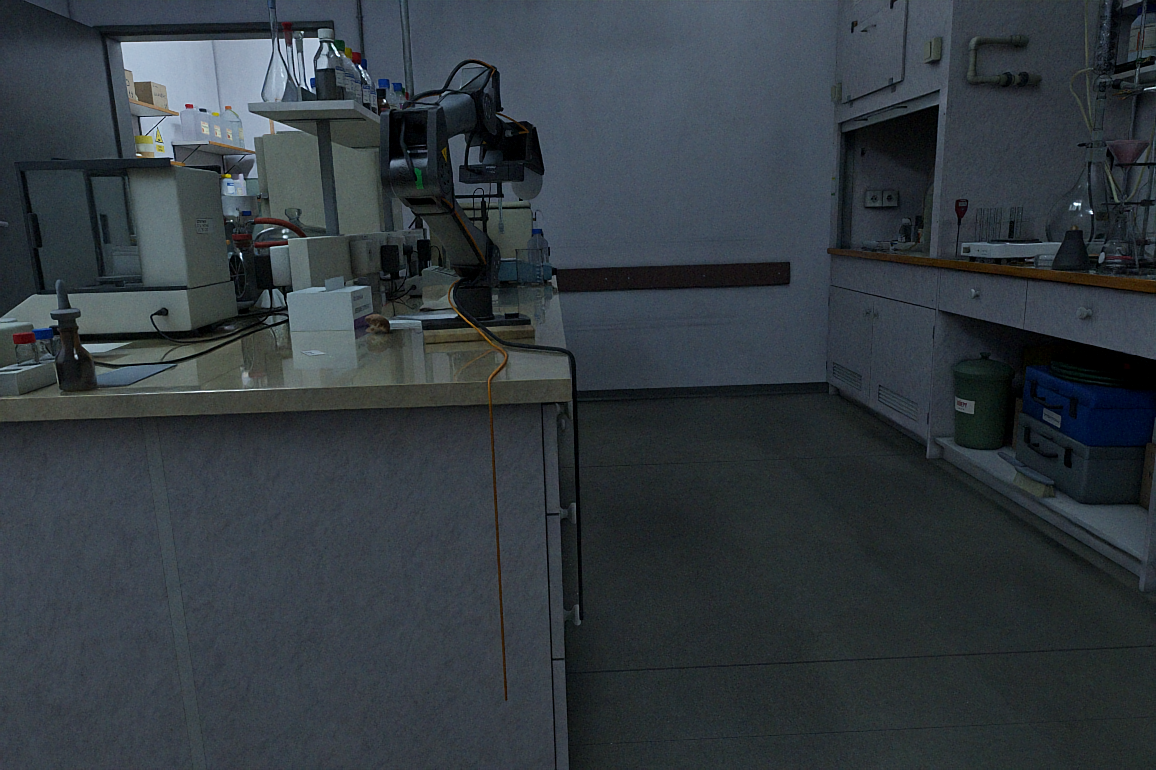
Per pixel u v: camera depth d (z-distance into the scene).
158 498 1.007
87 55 3.791
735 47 4.065
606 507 2.786
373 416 0.995
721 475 3.091
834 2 4.037
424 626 1.057
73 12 3.919
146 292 1.413
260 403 0.966
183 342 1.363
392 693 1.076
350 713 1.079
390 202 2.497
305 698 1.072
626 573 2.265
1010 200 3.035
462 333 1.294
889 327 3.545
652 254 4.267
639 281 4.273
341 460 1.005
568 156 4.146
